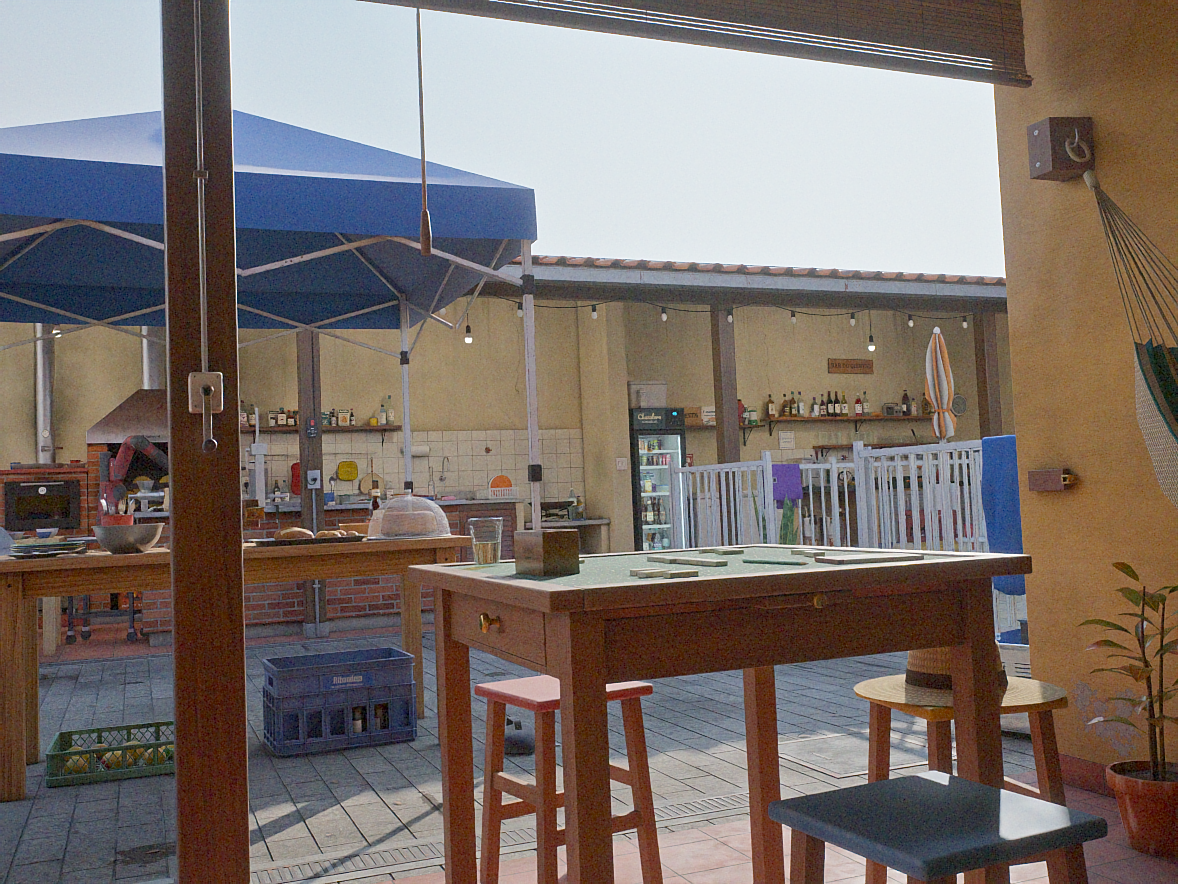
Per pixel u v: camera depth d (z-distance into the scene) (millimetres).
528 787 2386
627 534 10899
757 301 9058
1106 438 3011
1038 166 3060
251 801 3357
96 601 9188
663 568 1872
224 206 2369
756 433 12396
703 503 11335
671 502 8495
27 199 3414
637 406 11393
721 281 8447
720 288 8528
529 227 4029
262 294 5673
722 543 8934
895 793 1508
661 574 1683
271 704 4067
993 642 1782
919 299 9730
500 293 8265
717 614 1614
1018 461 3312
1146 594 2698
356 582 7975
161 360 9749
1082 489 3090
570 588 1481
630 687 2443
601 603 1482
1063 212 3136
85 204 3477
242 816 2299
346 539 3944
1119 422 2970
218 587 2312
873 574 1650
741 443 12314
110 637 8160
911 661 2245
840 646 1690
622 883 2505
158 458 8271
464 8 2533
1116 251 2970
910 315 9619
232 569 2325
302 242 5415
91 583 3627
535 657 1682
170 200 2329
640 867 2608
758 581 1575
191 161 2350
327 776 3632
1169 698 2636
